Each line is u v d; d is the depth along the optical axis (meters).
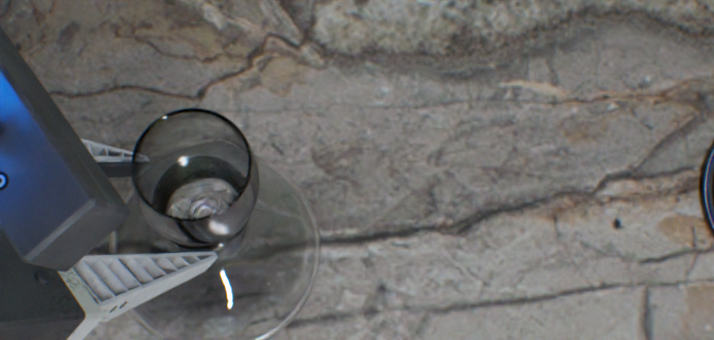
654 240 0.803
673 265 0.799
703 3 0.844
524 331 0.789
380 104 0.827
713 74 0.831
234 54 0.836
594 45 0.836
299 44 0.837
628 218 0.807
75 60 0.835
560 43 0.837
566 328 0.789
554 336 0.788
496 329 0.789
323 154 0.818
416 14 0.842
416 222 0.806
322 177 0.814
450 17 0.842
